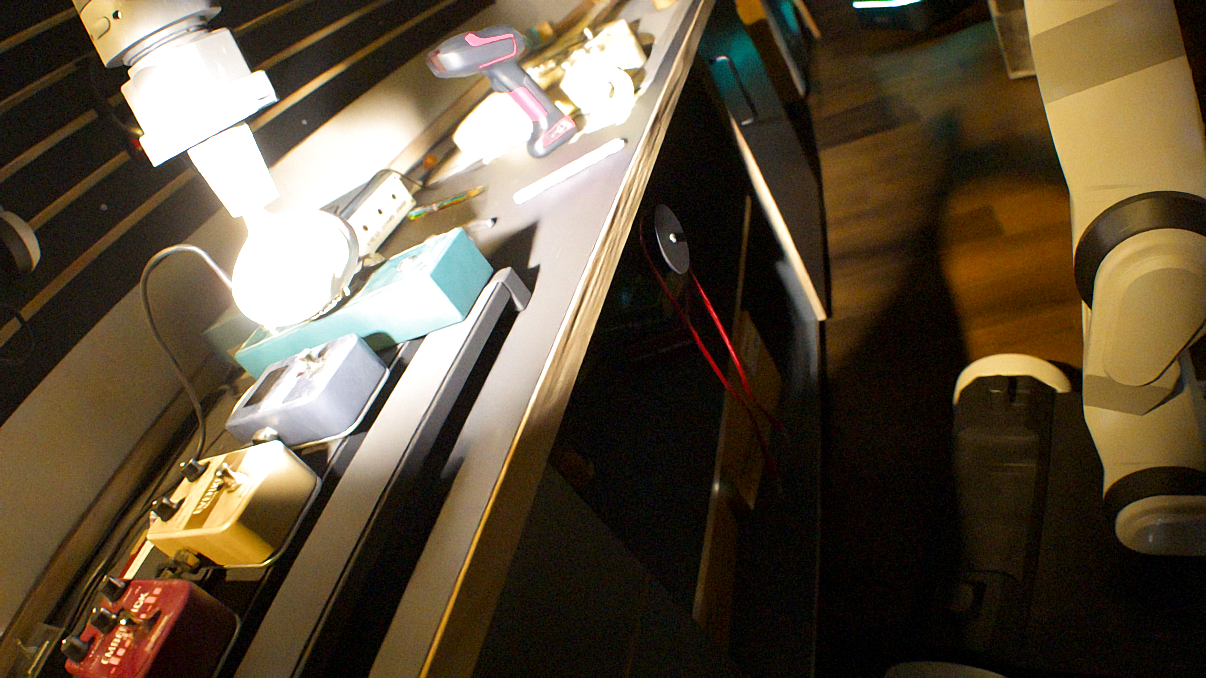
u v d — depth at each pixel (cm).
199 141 39.1
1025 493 81.9
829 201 200.2
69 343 67.1
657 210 70.7
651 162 71.6
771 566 106.3
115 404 72.4
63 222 68.7
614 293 104.6
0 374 58.9
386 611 33.6
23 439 61.1
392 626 32.5
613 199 61.3
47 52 68.2
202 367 82.3
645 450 89.4
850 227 184.3
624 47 92.5
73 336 67.7
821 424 136.2
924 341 138.5
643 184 67.9
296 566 34.6
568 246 58.0
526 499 39.4
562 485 46.4
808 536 107.1
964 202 166.9
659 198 135.9
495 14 178.7
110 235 75.5
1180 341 43.4
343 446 43.3
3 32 62.3
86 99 73.1
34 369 62.6
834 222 190.2
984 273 144.0
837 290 166.3
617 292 104.4
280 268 42.3
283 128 103.7
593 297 52.7
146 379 76.9
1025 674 68.4
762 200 131.9
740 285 109.7
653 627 51.7
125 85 38.1
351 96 119.5
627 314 98.9
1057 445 86.5
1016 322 128.7
